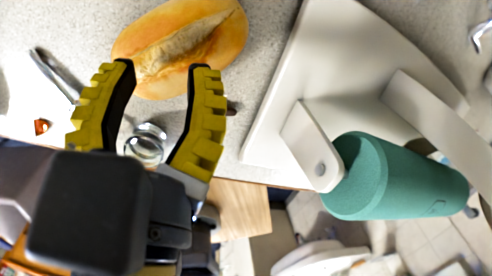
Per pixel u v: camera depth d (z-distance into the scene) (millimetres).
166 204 61
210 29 124
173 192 65
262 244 1447
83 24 161
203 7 119
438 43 153
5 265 2836
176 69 140
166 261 59
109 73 102
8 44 160
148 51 136
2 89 194
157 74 143
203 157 81
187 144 84
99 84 97
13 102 208
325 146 143
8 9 136
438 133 116
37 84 196
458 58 158
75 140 77
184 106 224
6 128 234
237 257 1577
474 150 83
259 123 214
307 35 153
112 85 98
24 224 1215
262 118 210
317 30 150
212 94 102
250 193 536
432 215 149
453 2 116
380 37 146
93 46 176
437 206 134
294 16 161
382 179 112
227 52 138
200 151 82
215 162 81
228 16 123
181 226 64
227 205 570
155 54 134
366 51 157
